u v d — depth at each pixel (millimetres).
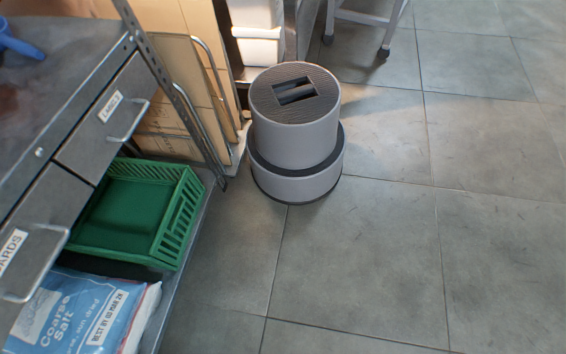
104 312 576
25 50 401
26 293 340
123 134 474
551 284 842
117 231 831
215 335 792
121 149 1023
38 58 408
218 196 1035
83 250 700
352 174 1073
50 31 460
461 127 1188
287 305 831
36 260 349
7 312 318
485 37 1536
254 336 789
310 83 765
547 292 830
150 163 777
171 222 843
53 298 573
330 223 968
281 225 968
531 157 1096
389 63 1428
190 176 785
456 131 1176
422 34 1562
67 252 810
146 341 684
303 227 963
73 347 529
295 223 971
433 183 1045
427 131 1182
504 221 955
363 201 1010
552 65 1397
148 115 877
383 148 1136
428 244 920
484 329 783
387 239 933
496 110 1237
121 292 605
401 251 910
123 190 907
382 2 1760
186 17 763
